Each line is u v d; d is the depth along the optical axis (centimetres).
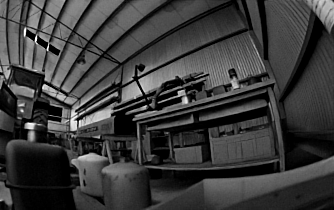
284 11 92.4
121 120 242.8
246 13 271.0
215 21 423.9
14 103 67.0
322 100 72.5
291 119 199.7
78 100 1172.5
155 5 440.7
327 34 40.1
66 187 19.5
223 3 406.0
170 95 424.1
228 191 22.5
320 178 8.3
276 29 145.8
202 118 124.8
